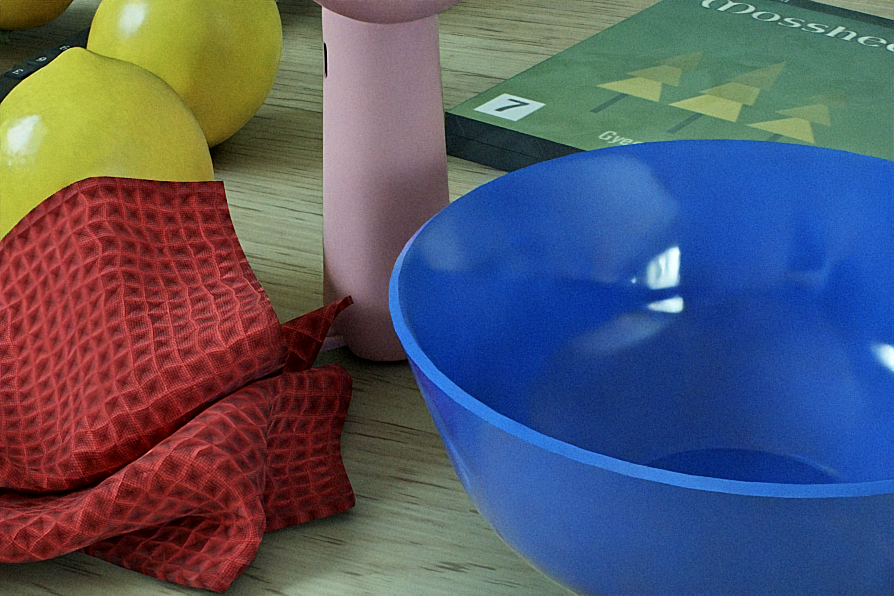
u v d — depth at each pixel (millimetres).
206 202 446
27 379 430
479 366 397
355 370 465
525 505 332
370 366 466
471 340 395
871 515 302
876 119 559
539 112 569
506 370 407
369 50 418
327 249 456
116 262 425
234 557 385
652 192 421
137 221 435
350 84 424
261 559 397
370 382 459
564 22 684
